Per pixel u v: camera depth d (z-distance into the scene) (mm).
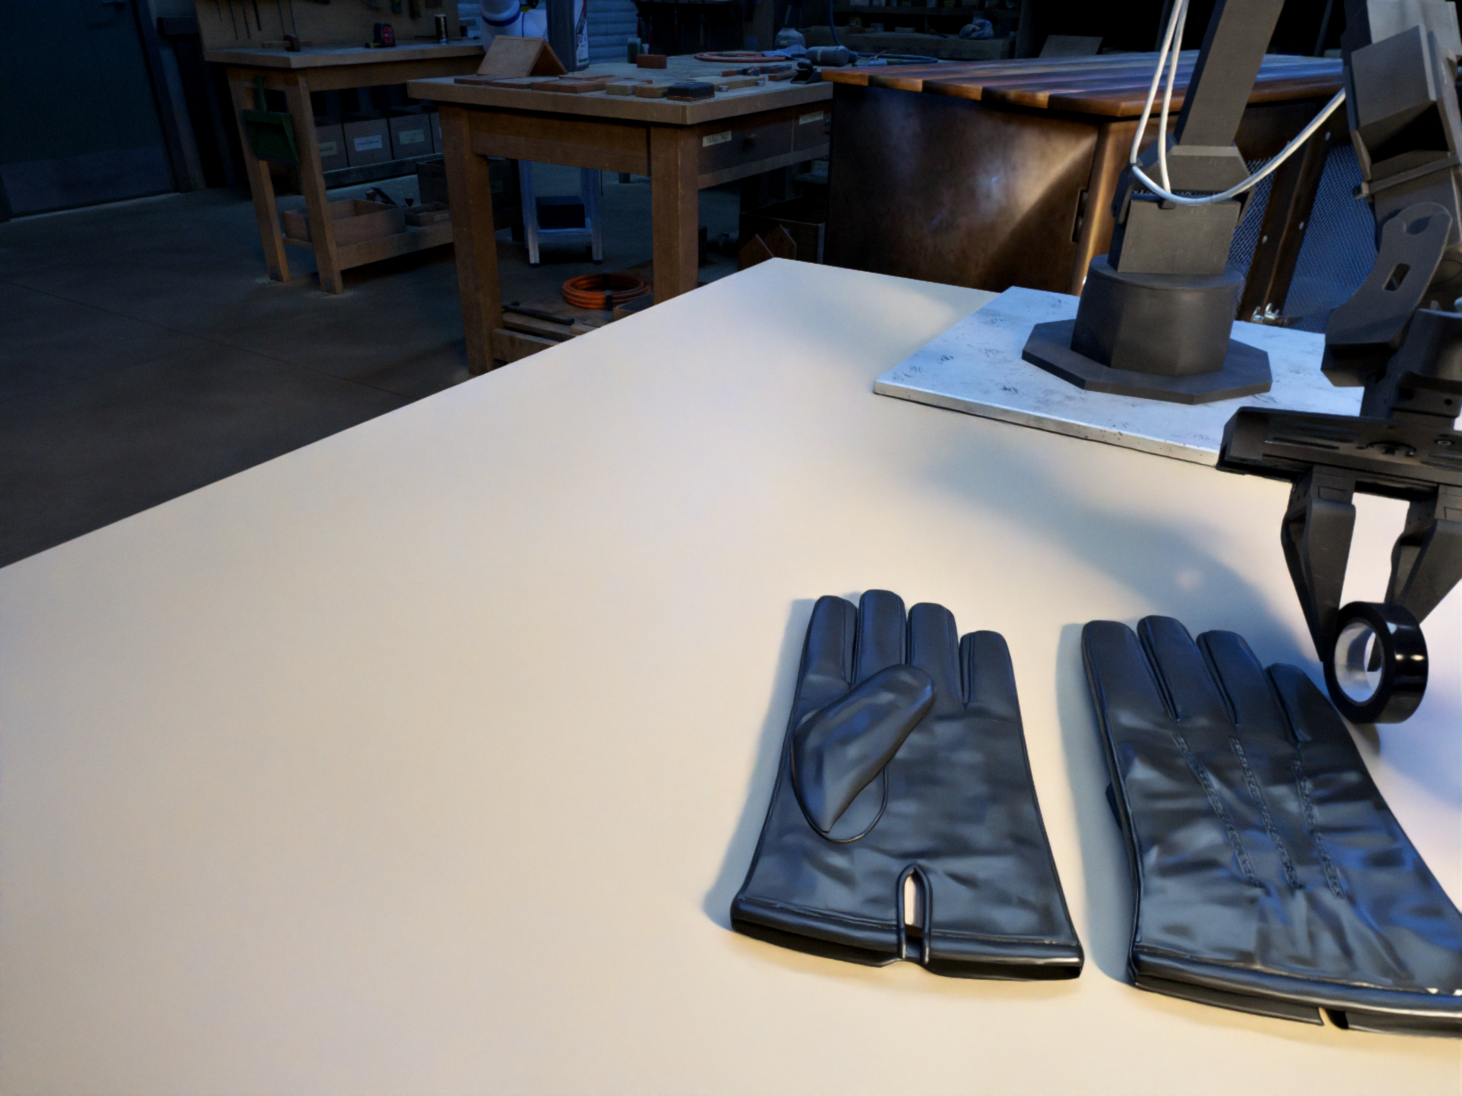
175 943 373
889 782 435
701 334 1010
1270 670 513
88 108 5316
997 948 360
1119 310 853
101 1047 337
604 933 380
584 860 411
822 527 661
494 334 3186
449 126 2900
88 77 5276
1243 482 729
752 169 2872
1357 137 515
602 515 671
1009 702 484
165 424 2894
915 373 881
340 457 745
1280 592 598
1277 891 379
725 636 551
